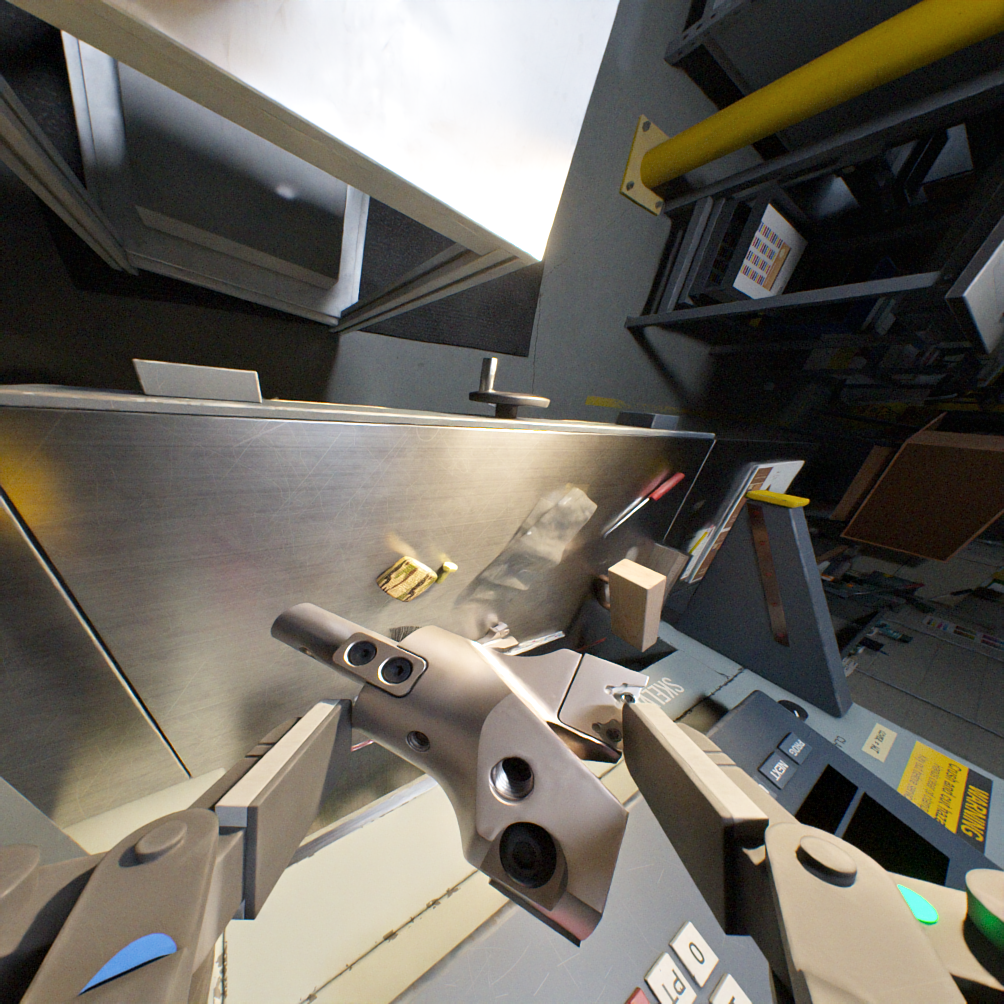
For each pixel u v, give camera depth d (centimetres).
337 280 72.2
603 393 162.7
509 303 117.1
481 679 8.3
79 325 73.5
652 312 151.8
